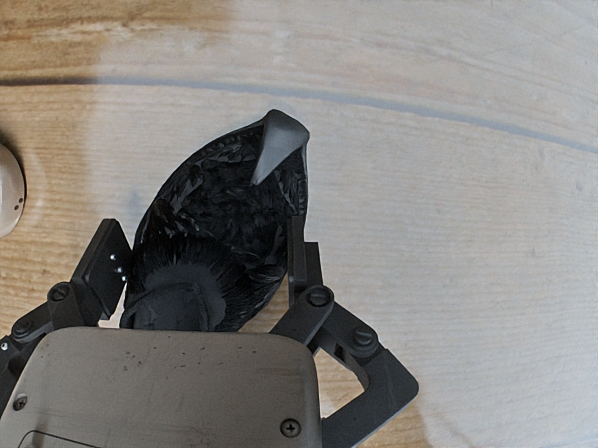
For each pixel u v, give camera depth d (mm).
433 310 220
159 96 186
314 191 202
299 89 194
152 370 90
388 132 203
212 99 189
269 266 165
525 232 223
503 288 226
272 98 193
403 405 96
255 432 77
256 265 161
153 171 190
